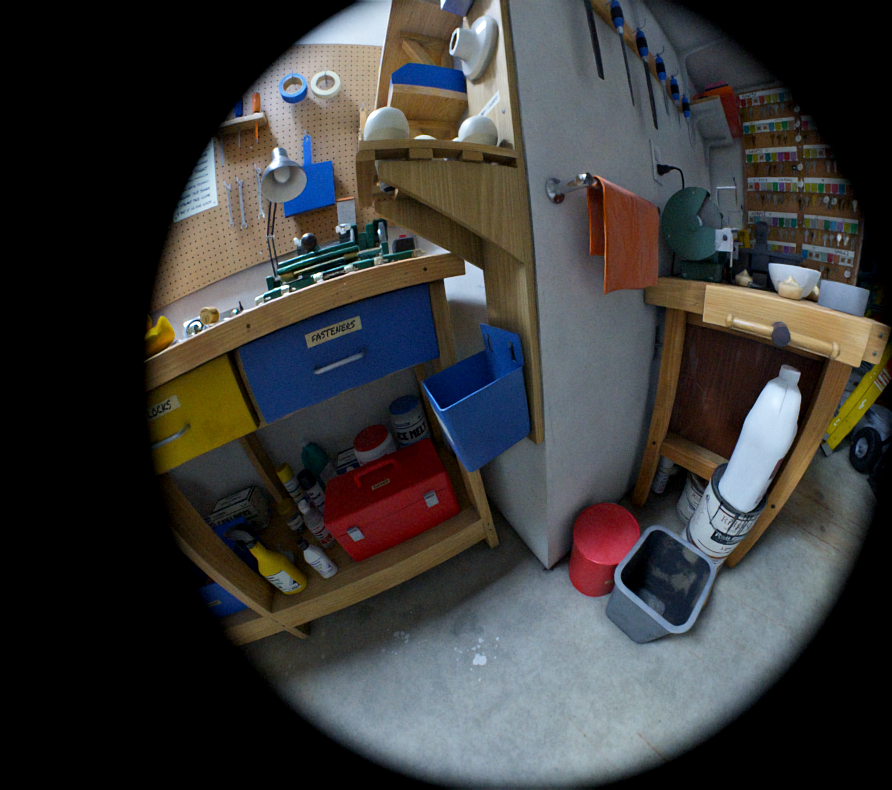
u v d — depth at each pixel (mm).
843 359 158
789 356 353
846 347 151
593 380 492
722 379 539
